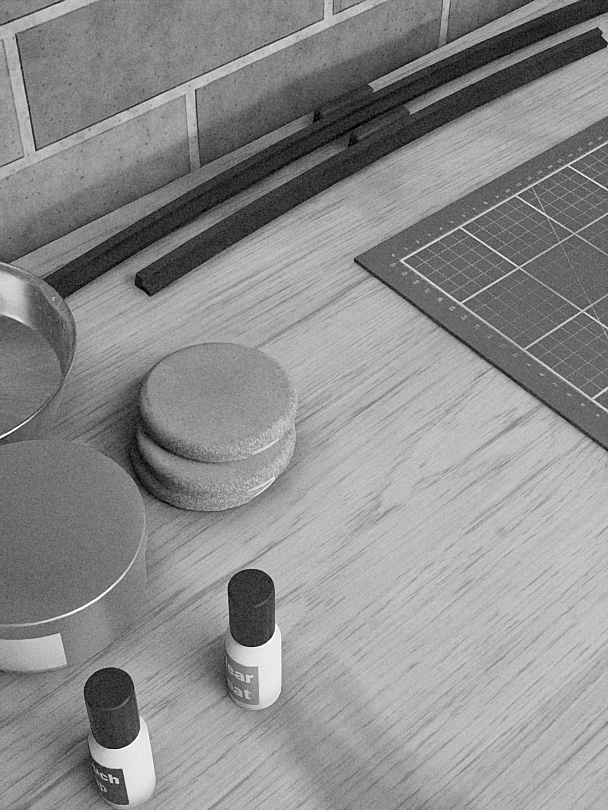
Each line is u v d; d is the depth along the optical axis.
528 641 0.584
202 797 0.530
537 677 0.571
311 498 0.640
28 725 0.552
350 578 0.607
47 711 0.557
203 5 0.782
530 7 0.974
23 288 0.697
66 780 0.535
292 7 0.836
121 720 0.480
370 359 0.709
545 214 0.796
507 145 0.850
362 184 0.819
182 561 0.613
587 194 0.810
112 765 0.498
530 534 0.626
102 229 0.785
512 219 0.792
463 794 0.532
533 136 0.858
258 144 0.848
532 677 0.571
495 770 0.540
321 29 0.867
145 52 0.771
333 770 0.539
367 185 0.819
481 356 0.711
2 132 0.732
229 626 0.540
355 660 0.576
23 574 0.554
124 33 0.752
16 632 0.540
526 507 0.638
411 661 0.576
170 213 0.782
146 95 0.792
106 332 0.722
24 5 0.693
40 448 0.604
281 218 0.794
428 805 0.529
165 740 0.548
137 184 0.830
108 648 0.579
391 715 0.557
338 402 0.686
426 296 0.742
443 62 0.896
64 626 0.545
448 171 0.830
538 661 0.577
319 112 0.847
